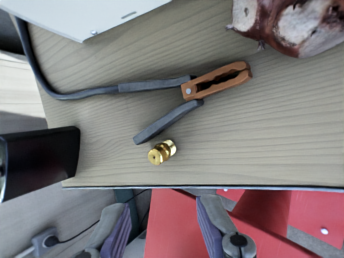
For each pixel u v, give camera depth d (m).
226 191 1.191
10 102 1.067
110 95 0.305
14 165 0.288
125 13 0.248
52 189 1.157
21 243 1.041
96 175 0.351
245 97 0.207
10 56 1.103
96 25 0.272
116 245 0.087
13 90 1.085
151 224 0.403
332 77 0.172
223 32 0.208
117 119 0.305
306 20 0.147
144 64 0.264
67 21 0.262
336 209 0.946
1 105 1.041
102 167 0.340
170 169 0.269
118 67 0.288
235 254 0.074
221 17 0.207
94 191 1.360
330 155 0.180
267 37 0.166
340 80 0.170
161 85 0.232
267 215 0.511
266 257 0.296
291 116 0.189
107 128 0.319
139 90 0.252
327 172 0.183
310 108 0.181
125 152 0.307
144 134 0.257
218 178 0.235
